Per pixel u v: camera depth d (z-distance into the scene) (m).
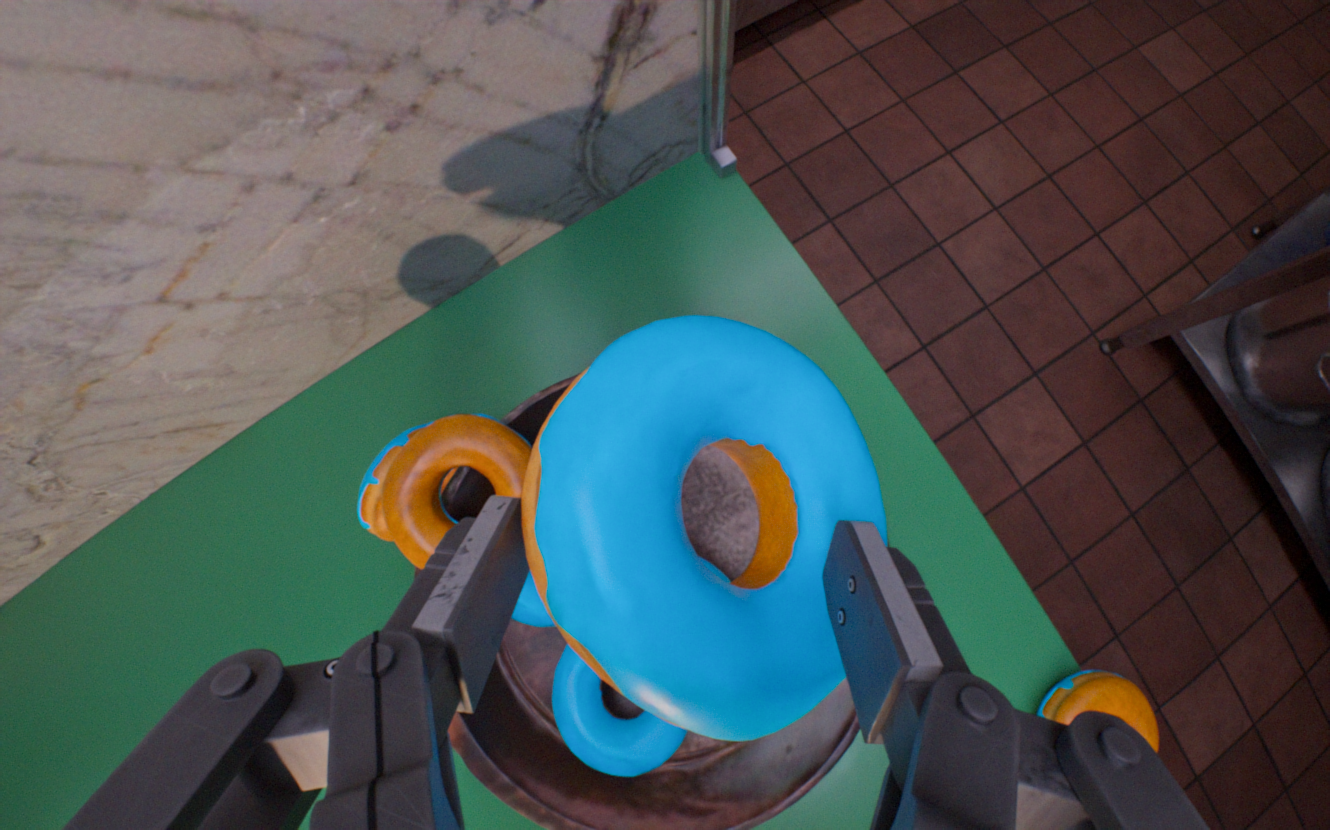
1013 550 1.074
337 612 0.403
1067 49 1.305
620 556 0.084
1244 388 0.875
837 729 0.267
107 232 0.225
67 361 0.269
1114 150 1.234
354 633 0.399
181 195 0.234
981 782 0.054
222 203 0.251
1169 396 1.105
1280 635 0.976
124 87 0.179
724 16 0.309
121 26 0.161
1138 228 1.189
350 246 0.332
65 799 0.388
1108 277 1.171
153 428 0.366
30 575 0.422
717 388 0.103
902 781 0.069
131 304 0.267
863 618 0.086
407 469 0.265
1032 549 1.071
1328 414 0.756
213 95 0.204
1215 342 0.909
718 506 0.345
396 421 0.430
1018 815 0.060
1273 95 1.232
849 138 1.296
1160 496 1.065
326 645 0.398
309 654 0.398
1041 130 1.260
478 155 0.326
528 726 0.305
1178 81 1.260
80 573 0.429
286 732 0.060
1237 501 1.045
